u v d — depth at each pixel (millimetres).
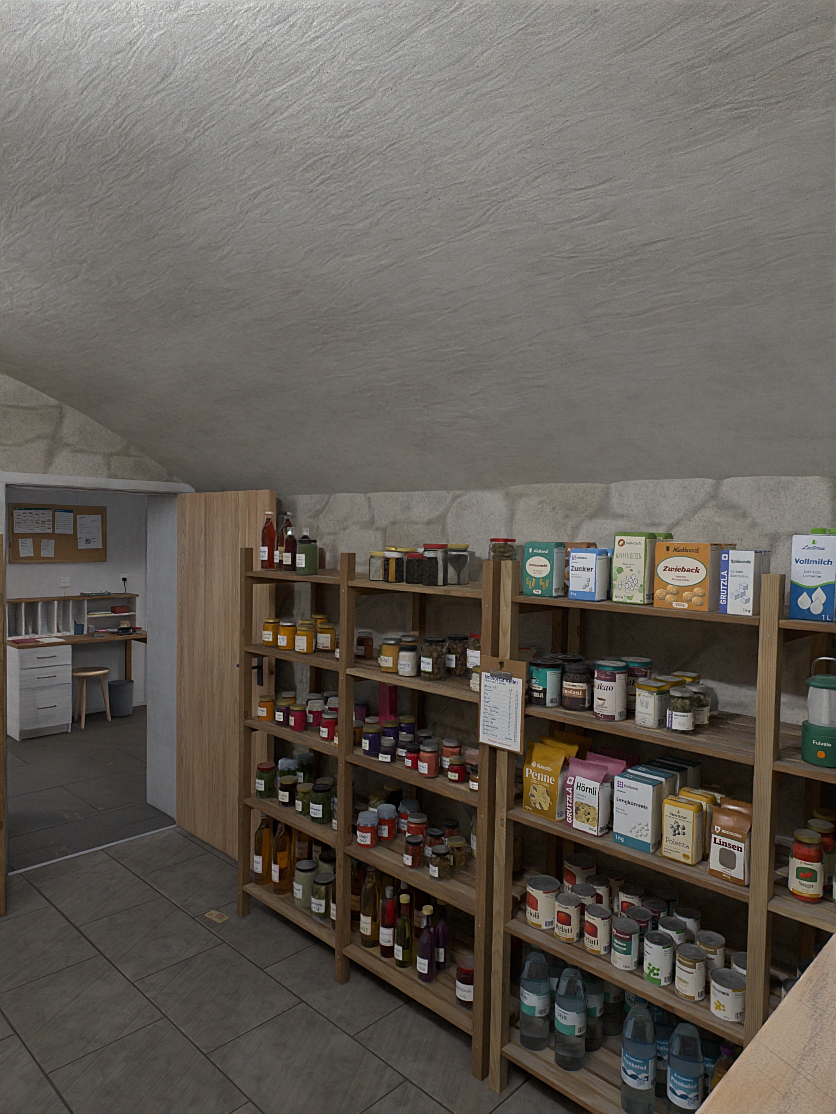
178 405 3172
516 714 2121
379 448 2841
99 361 2957
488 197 1494
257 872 3158
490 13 1094
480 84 1230
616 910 2264
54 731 5940
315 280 1957
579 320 1797
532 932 2145
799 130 1171
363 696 3254
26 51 1316
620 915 2181
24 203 1878
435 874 2430
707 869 1818
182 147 1542
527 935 2128
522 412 2254
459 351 2089
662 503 2267
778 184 1278
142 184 1706
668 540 1980
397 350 2194
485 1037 2260
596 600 1991
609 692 1980
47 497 6280
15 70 1368
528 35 1118
